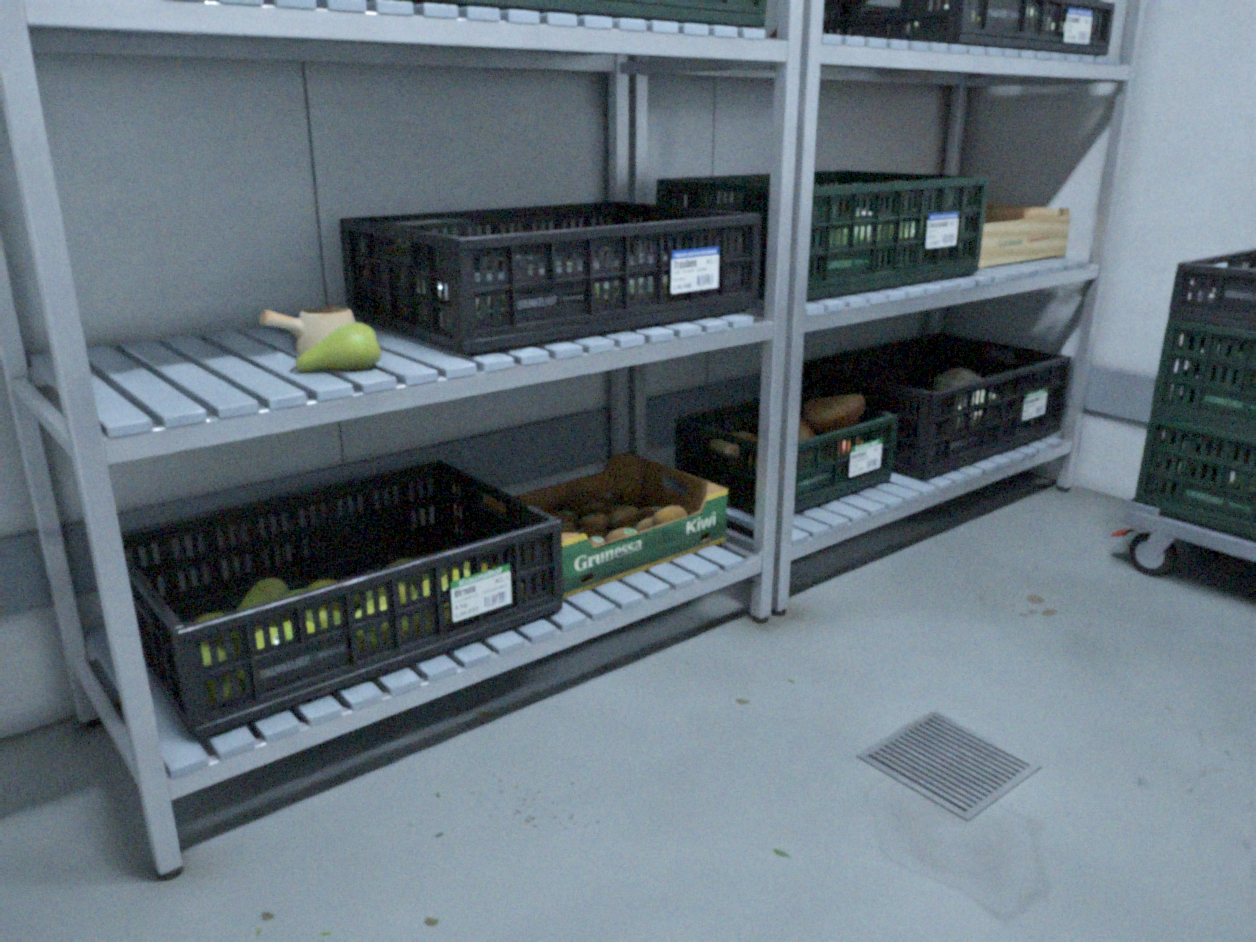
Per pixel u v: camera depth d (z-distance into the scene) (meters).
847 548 2.327
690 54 1.501
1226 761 1.550
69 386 1.081
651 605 1.765
